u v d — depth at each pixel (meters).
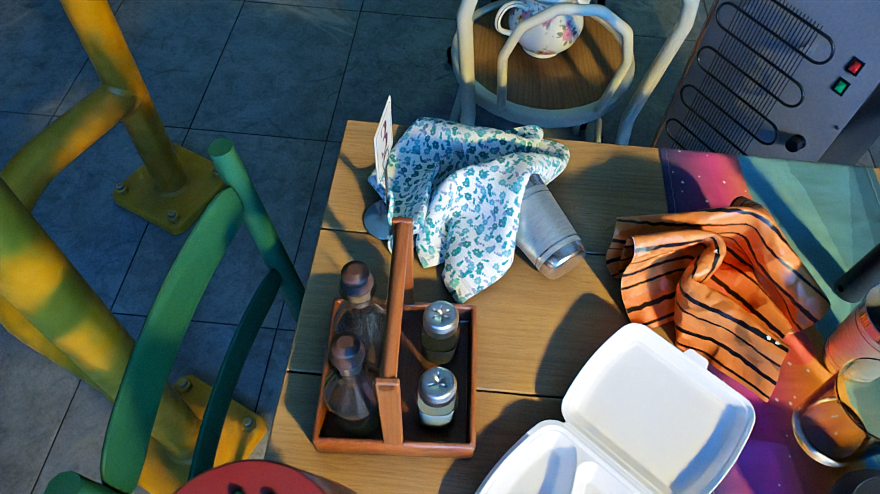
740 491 0.609
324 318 0.695
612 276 0.739
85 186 1.727
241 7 2.179
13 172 1.240
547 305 0.714
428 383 0.564
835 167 0.846
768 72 1.111
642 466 0.607
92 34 1.266
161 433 1.163
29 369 1.435
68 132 1.315
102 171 1.758
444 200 0.726
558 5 1.058
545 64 1.383
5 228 0.671
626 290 0.703
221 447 1.324
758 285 0.706
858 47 0.962
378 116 1.916
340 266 0.732
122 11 2.141
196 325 1.511
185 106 1.908
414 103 1.952
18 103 1.888
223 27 2.116
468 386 0.648
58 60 1.997
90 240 1.632
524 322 0.701
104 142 1.817
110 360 0.922
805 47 1.023
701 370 0.635
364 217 0.768
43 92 1.917
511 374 0.667
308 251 1.639
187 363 1.458
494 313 0.706
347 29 2.134
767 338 0.607
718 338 0.657
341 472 0.605
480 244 0.718
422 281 0.725
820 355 0.692
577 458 0.601
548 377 0.667
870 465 0.627
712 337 0.662
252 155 1.811
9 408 1.384
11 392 1.404
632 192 0.810
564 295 0.722
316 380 0.655
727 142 1.258
